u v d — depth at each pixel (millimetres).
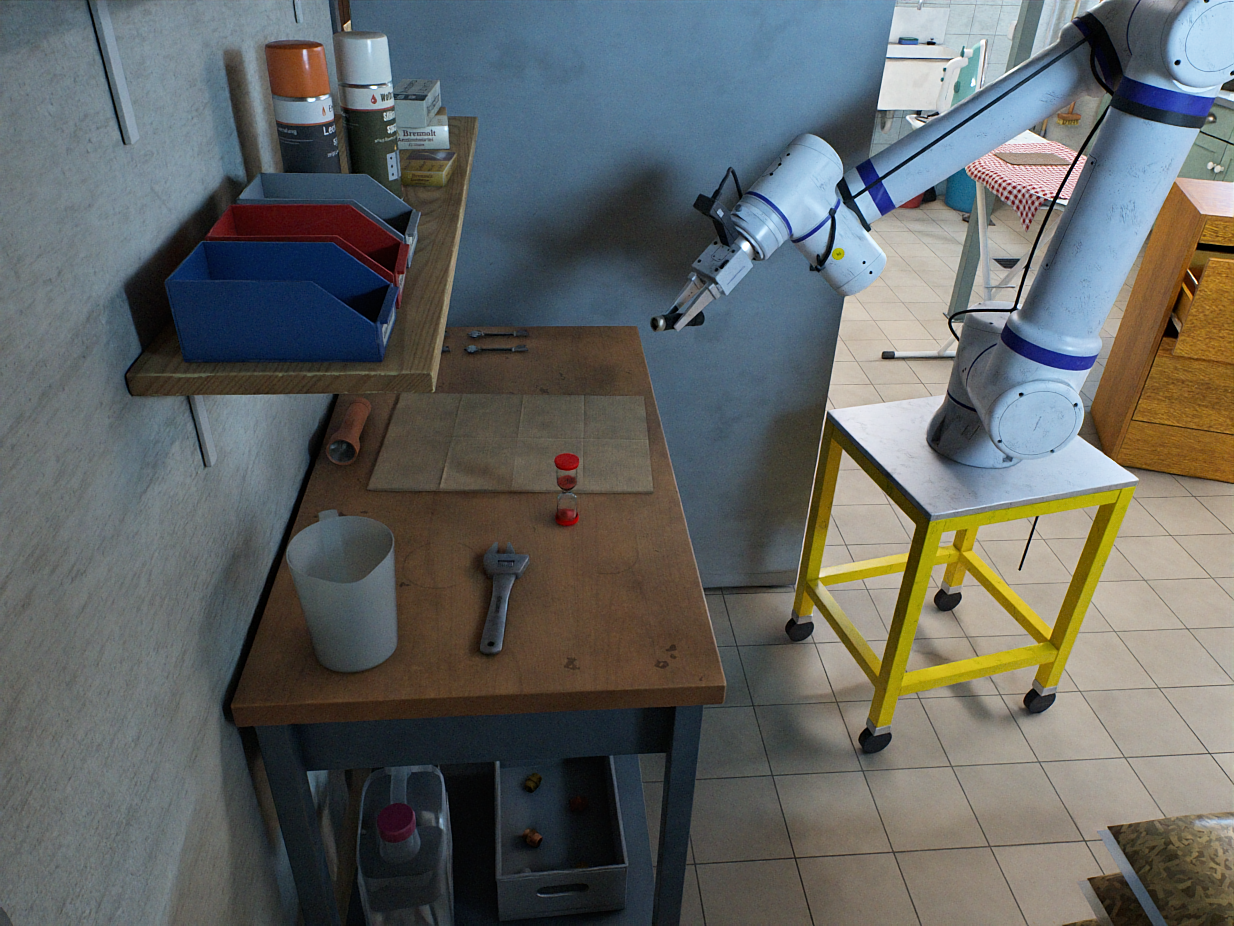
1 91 626
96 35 766
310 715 1034
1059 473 1846
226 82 1092
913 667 2306
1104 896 1227
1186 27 1280
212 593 1005
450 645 1104
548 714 1138
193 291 784
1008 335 1606
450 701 1042
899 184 1591
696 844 1866
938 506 1734
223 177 1073
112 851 762
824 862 1842
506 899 1446
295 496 1358
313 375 813
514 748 1166
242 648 1102
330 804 1541
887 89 4966
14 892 621
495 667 1077
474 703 1047
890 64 4889
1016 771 2047
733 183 1931
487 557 1226
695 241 1991
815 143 1475
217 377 805
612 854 1577
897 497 1815
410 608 1157
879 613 2471
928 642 2384
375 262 904
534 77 1785
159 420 874
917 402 2077
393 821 1294
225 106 1086
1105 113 1469
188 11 976
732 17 1760
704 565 2478
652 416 1584
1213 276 2634
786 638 2378
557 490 1379
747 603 2487
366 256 899
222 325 802
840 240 1508
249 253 868
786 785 1994
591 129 1846
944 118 1558
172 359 823
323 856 1229
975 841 1895
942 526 1736
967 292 4068
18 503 634
